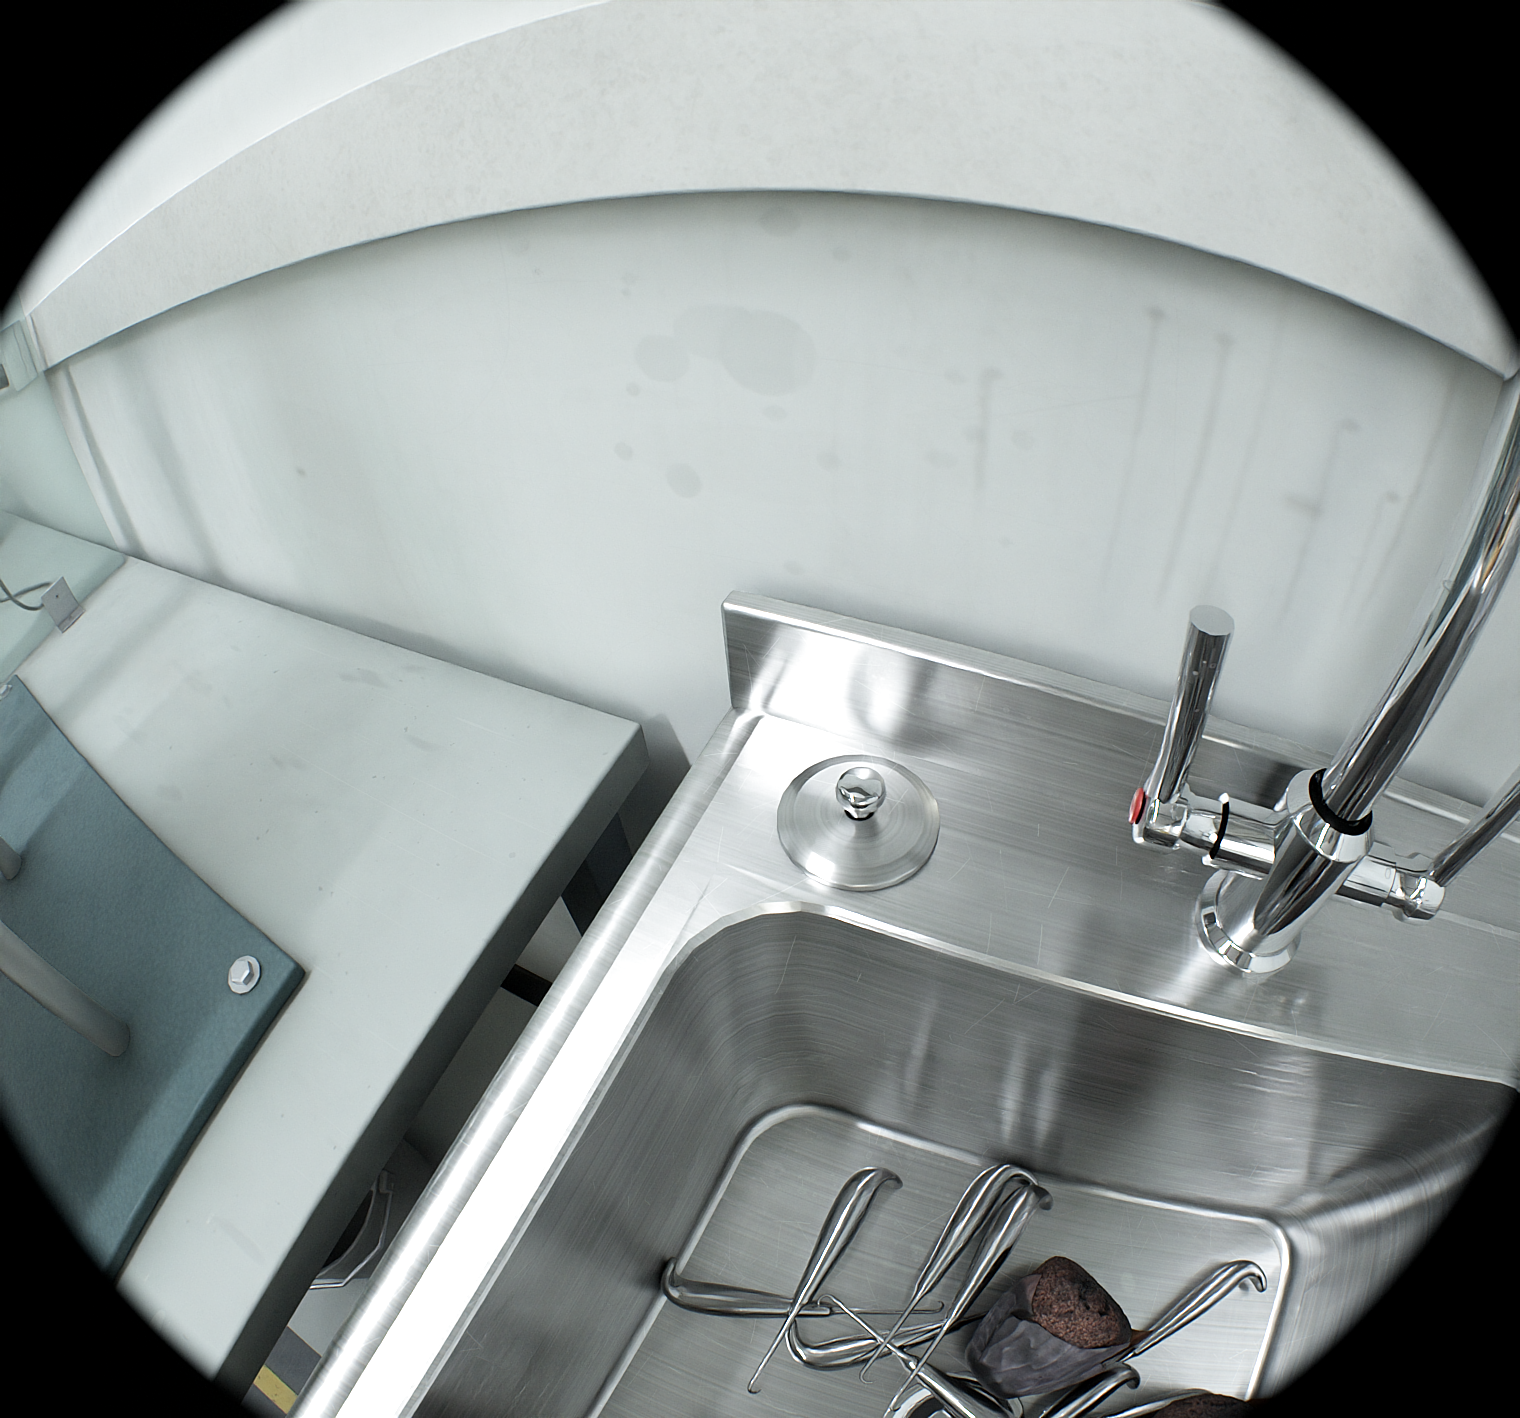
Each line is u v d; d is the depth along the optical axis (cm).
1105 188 15.3
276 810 39.7
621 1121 25.9
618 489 34.5
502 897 35.3
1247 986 24.0
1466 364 13.7
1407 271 11.8
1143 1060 26.8
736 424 29.4
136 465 56.8
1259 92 10.8
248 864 36.9
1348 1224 26.8
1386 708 16.5
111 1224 19.7
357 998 31.3
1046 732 29.1
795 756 34.1
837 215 21.5
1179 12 10.2
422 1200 20.6
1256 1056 23.5
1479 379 13.6
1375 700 17.1
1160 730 26.3
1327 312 15.8
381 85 19.7
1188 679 19.7
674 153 19.5
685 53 16.6
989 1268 33.3
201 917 32.9
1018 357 22.5
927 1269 34.7
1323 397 17.8
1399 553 19.4
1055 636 29.8
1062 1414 26.0
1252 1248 32.6
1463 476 16.1
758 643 32.8
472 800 39.7
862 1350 31.5
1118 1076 28.4
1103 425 22.8
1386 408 16.6
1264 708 26.9
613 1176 26.3
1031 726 29.3
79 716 48.0
